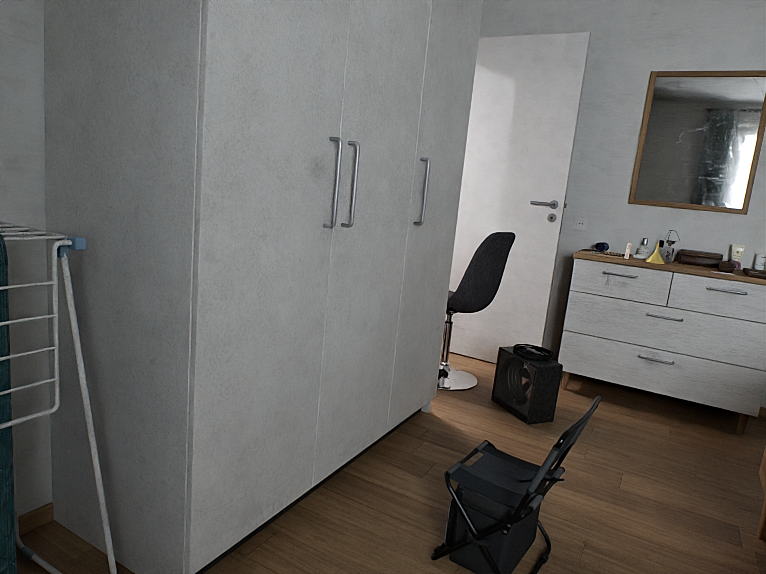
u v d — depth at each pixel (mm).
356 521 1694
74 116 1289
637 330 2819
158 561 1326
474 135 3347
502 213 3307
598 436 2499
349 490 1863
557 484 2034
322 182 1472
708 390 2687
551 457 1264
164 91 1126
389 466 2050
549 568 1558
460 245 3475
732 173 2881
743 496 2070
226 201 1174
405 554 1561
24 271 1377
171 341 1205
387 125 1727
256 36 1166
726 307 2608
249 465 1404
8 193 1312
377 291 1863
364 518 1713
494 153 3293
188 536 1258
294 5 1253
